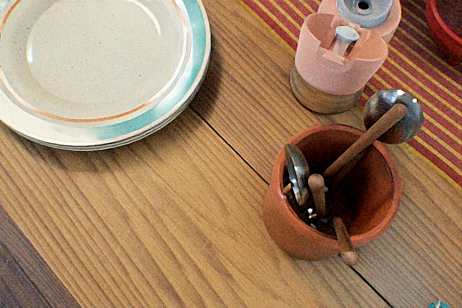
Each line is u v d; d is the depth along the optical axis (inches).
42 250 16.68
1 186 17.52
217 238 17.19
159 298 16.26
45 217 17.15
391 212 13.24
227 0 21.60
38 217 17.14
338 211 17.55
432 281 17.03
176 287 16.43
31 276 44.02
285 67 20.34
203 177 18.10
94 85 18.64
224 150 18.61
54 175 17.80
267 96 19.71
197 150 18.54
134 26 19.87
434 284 16.99
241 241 17.20
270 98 19.68
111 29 19.74
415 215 17.99
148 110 17.75
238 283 16.60
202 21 19.48
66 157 18.12
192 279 16.57
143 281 16.45
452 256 17.43
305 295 16.57
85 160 18.11
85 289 16.24
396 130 12.05
